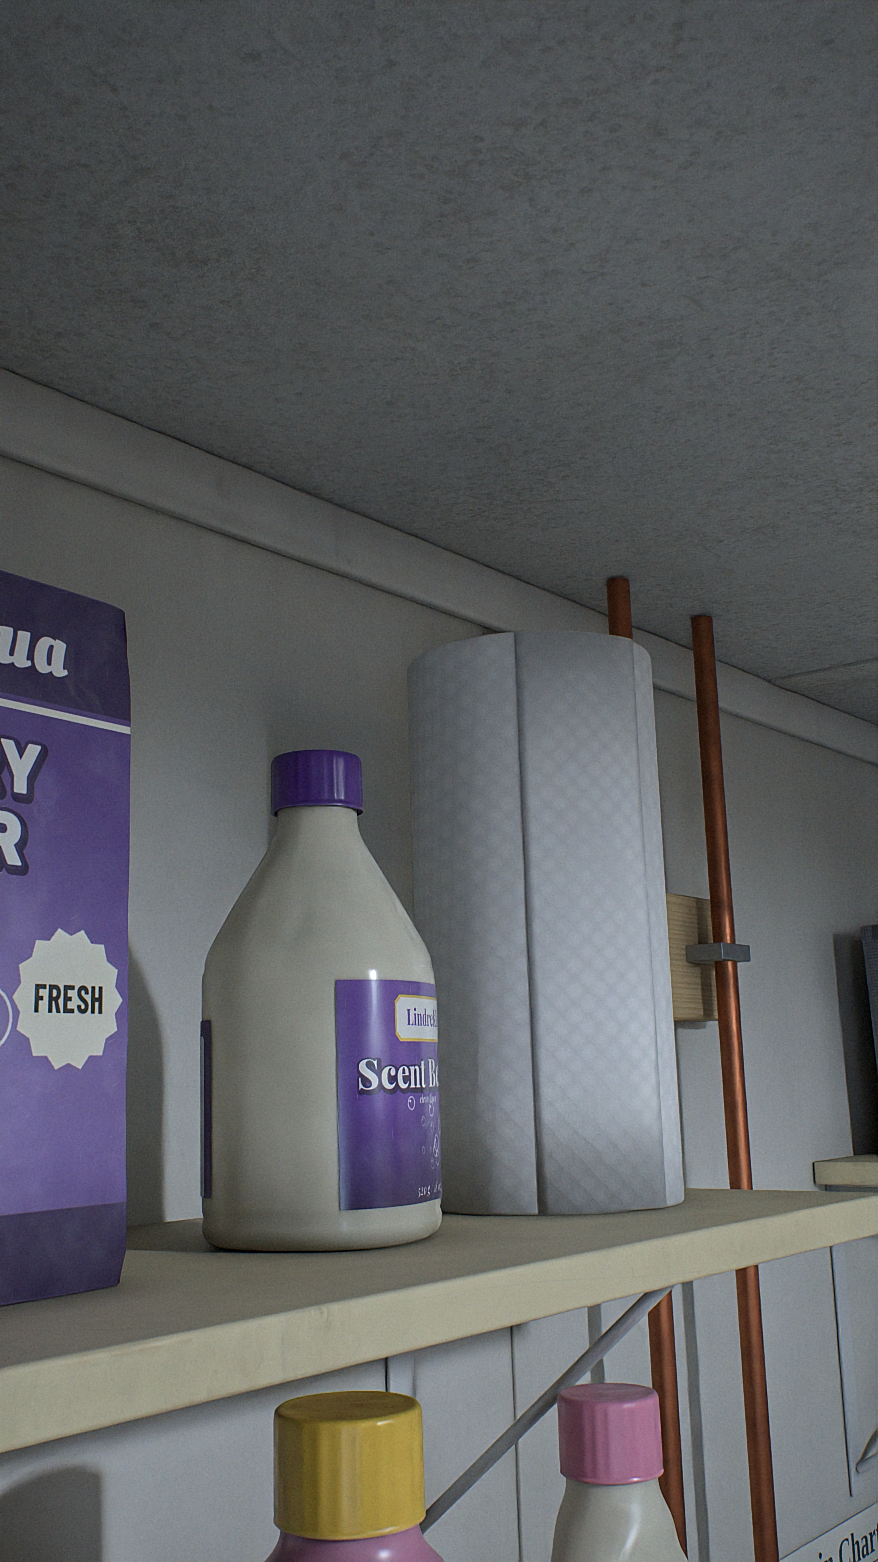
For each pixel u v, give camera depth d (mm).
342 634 892
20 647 490
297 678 855
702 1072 1152
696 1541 1049
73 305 658
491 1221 670
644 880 734
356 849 624
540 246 623
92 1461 672
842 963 1385
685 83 523
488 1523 878
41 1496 649
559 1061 700
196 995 761
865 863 1462
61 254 618
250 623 832
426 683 769
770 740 1334
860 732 1473
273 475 849
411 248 621
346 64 508
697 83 523
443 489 876
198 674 795
